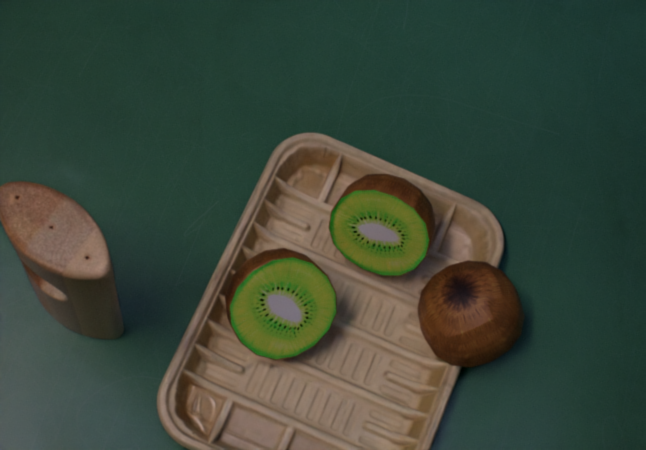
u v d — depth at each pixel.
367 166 0.558
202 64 0.585
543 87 0.609
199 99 0.576
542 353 0.547
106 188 0.550
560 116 0.603
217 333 0.524
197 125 0.570
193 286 0.536
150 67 0.580
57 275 0.423
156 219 0.547
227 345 0.526
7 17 0.580
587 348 0.552
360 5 0.613
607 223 0.581
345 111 0.585
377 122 0.585
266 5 0.605
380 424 0.521
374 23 0.609
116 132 0.563
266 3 0.605
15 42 0.575
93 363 0.515
